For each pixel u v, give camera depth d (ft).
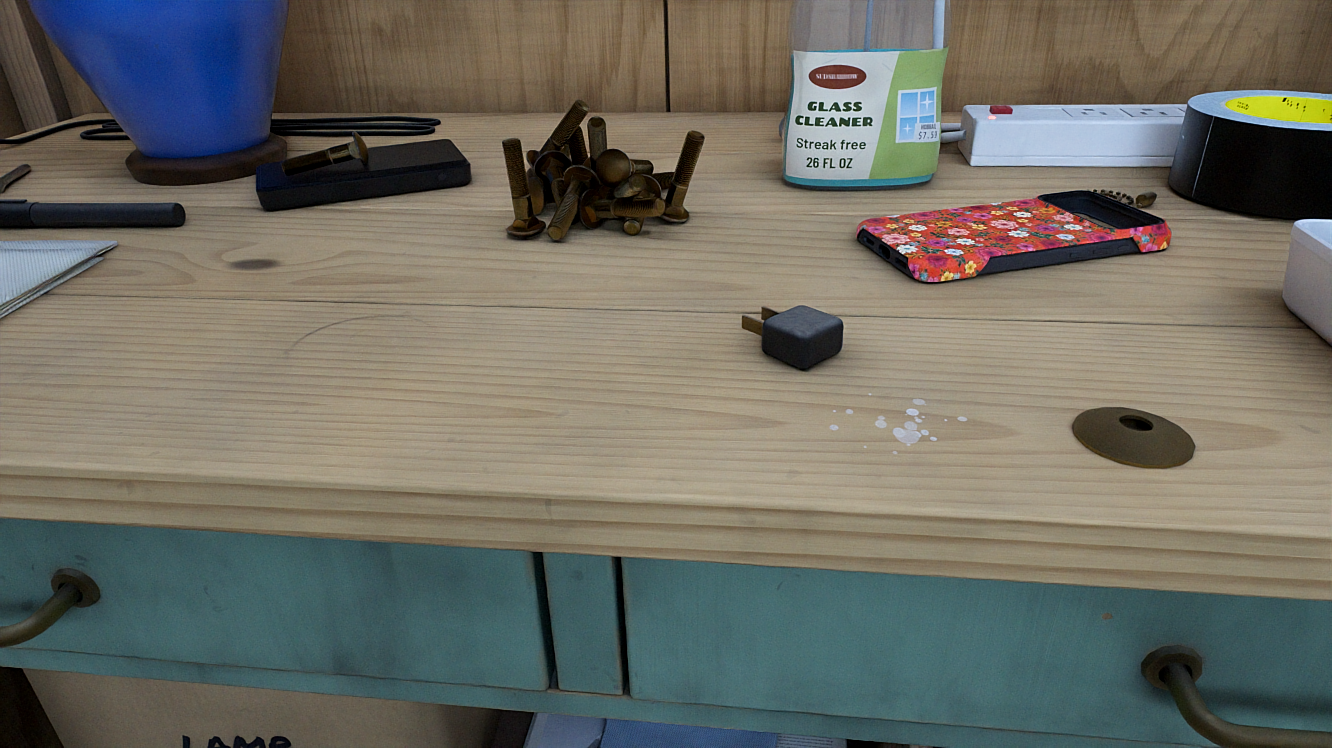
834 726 1.236
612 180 1.706
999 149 2.010
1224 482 0.929
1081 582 0.919
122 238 1.744
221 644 1.297
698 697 1.223
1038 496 0.916
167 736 2.197
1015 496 0.917
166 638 1.306
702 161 2.144
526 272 1.520
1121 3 2.377
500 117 2.663
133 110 1.983
